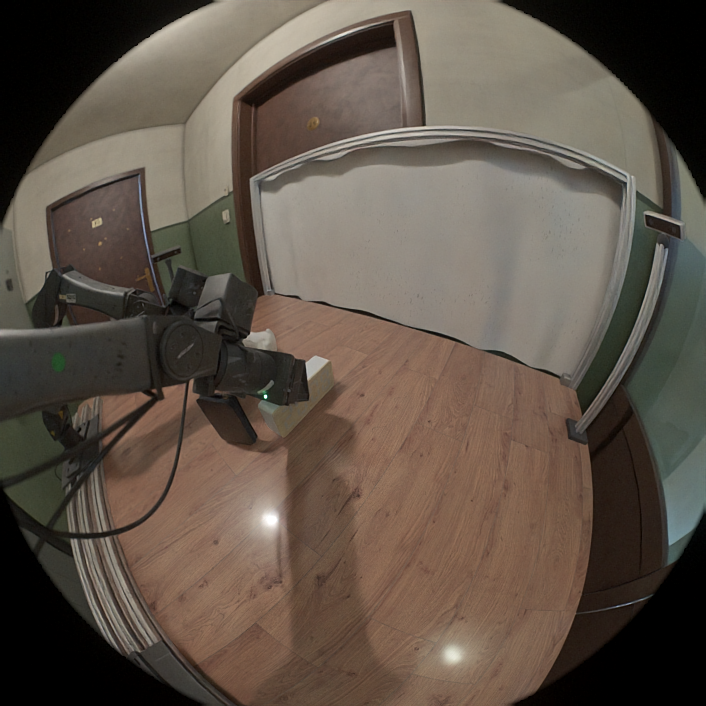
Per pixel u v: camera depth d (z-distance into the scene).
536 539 0.164
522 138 0.211
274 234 0.856
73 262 0.479
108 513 0.131
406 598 0.143
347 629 0.109
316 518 0.242
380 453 0.334
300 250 0.809
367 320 0.742
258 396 0.290
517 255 0.417
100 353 0.063
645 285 0.190
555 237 0.322
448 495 0.262
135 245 0.961
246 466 0.303
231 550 0.182
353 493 0.276
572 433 0.290
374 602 0.142
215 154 0.749
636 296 0.228
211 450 0.319
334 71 0.343
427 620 0.111
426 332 0.719
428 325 0.673
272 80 0.377
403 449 0.338
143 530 0.152
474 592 0.131
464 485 0.271
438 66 0.184
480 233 0.432
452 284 0.565
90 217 0.469
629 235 0.150
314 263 0.820
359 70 0.319
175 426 0.351
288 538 0.214
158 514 0.189
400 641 0.090
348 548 0.207
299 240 0.786
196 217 1.180
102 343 0.064
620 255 0.193
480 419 0.377
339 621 0.119
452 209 0.452
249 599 0.127
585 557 0.093
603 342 0.359
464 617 0.103
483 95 0.205
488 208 0.387
